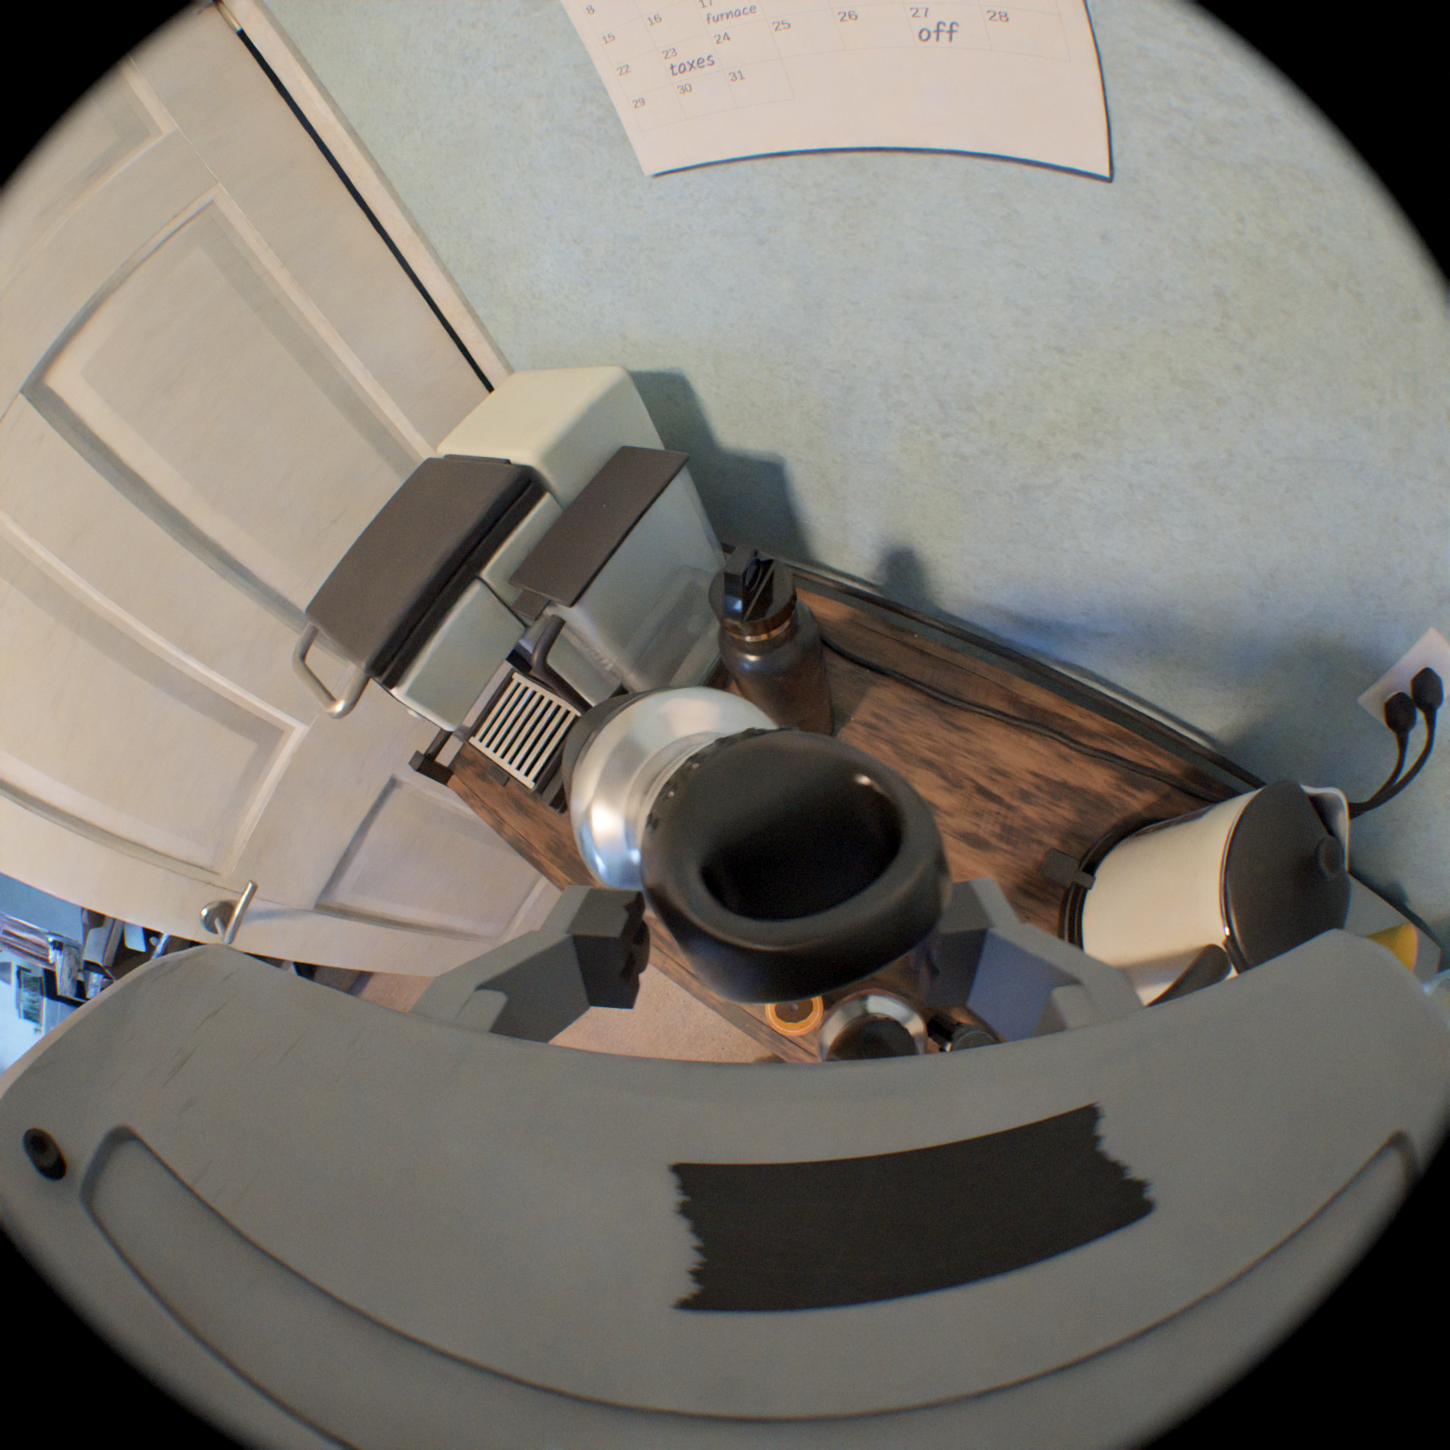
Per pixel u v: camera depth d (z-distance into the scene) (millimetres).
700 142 203
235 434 384
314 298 370
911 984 386
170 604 394
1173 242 111
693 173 234
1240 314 112
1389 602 124
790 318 320
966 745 458
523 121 218
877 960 60
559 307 422
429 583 329
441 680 365
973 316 238
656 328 396
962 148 138
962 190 166
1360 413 81
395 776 767
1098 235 140
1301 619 206
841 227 230
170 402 301
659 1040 1190
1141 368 188
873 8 76
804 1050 389
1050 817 404
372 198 317
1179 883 215
